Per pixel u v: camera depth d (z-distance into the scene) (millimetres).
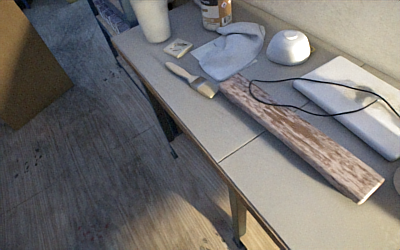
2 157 1771
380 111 533
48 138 1819
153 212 1365
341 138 532
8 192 1578
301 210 454
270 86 655
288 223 444
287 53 671
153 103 1168
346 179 442
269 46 712
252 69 705
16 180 1627
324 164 466
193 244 1236
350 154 470
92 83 2138
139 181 1494
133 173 1534
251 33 752
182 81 717
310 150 488
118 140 1711
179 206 1365
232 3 948
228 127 593
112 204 1428
